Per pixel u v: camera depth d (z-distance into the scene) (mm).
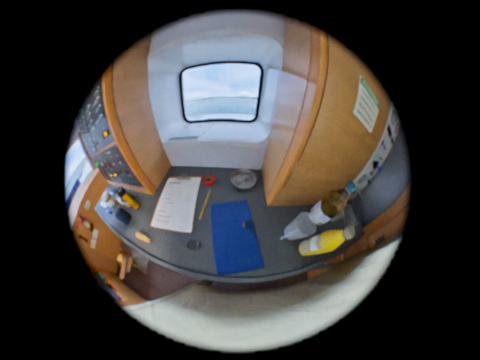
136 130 238
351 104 77
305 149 204
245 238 320
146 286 359
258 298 148
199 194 444
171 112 492
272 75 276
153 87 238
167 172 534
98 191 383
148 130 312
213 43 119
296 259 254
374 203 328
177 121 596
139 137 268
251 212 398
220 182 503
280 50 117
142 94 179
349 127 124
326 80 68
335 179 275
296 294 122
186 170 553
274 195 351
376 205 293
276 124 327
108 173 272
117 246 503
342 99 82
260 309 89
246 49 182
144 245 231
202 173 541
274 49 132
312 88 101
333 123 135
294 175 274
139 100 182
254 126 627
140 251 197
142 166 321
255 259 265
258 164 561
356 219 305
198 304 87
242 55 251
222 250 284
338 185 303
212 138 466
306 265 228
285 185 311
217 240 308
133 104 163
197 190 454
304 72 97
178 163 565
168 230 307
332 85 70
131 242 212
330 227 326
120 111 117
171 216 347
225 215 381
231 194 456
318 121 145
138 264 546
